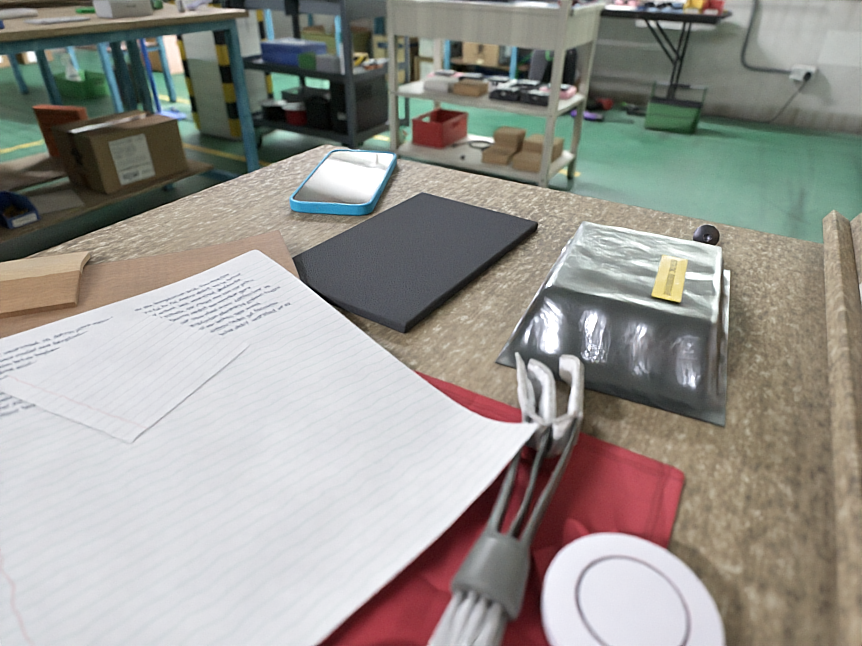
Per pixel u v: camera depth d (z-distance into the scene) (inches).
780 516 9.63
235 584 8.15
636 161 130.32
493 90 105.94
